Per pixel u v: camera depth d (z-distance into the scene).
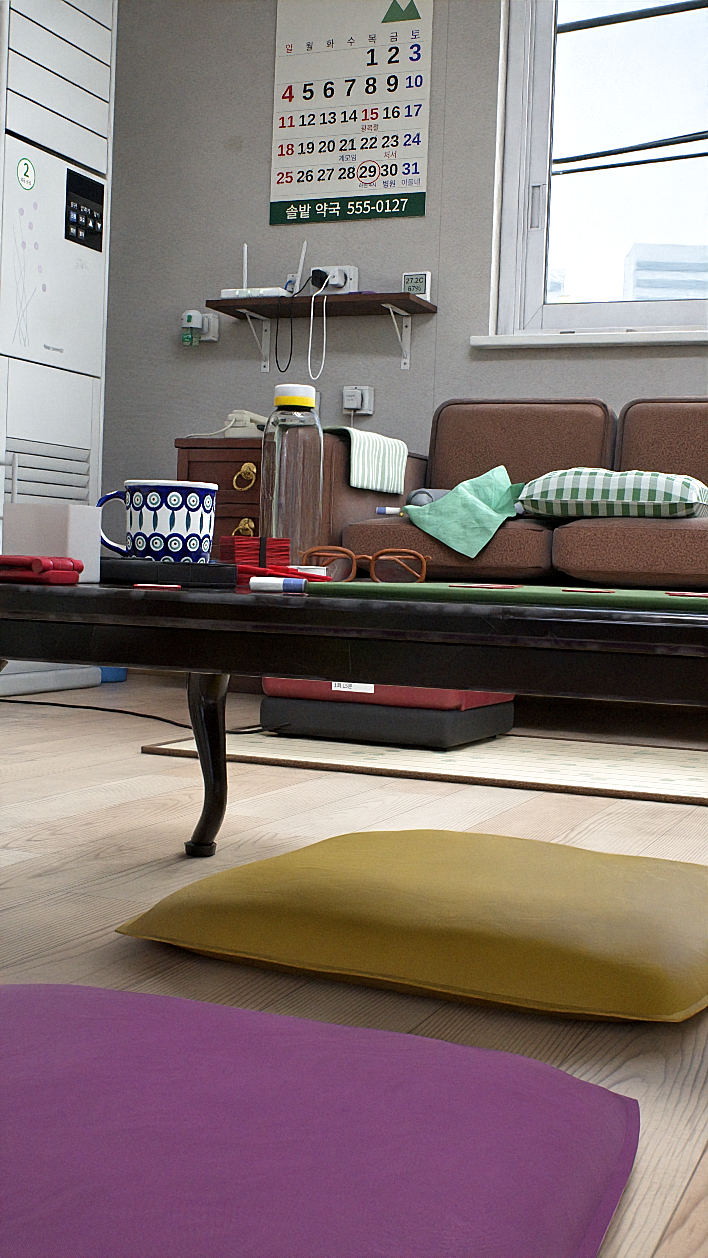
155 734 2.751
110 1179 0.643
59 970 1.161
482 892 1.248
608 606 1.018
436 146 3.797
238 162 4.014
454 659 1.019
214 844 1.639
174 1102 0.745
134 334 4.151
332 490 3.099
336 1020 1.060
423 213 3.807
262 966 1.185
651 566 2.823
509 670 1.005
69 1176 0.644
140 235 4.136
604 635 0.932
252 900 1.221
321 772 2.330
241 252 4.017
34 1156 0.666
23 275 3.343
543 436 3.414
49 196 3.418
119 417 4.176
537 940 1.113
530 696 3.733
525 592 1.037
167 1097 0.751
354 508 3.175
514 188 3.784
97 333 3.634
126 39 4.139
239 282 4.022
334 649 1.050
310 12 3.914
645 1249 0.713
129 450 4.166
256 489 3.610
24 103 3.314
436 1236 0.609
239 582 1.330
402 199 3.828
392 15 3.826
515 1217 0.643
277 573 1.275
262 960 1.174
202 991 1.120
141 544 1.395
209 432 4.068
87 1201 0.617
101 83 3.593
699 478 3.262
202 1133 0.713
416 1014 1.082
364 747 2.599
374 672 1.040
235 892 1.252
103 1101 0.744
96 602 1.059
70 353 3.531
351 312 3.843
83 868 1.545
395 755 2.504
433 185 3.802
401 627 0.979
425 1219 0.621
